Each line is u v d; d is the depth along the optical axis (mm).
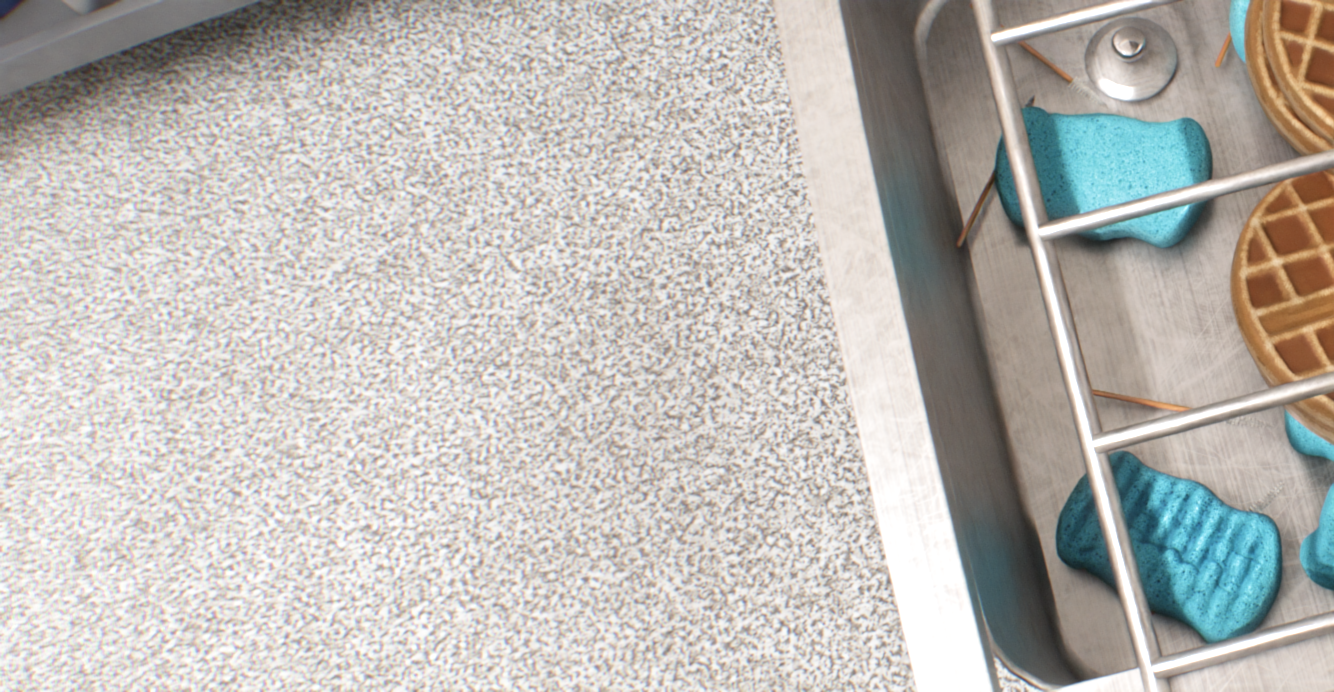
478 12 1259
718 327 1188
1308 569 885
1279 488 926
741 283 1198
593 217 1211
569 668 1115
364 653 1112
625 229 1209
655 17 1259
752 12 1261
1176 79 999
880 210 737
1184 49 1004
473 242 1203
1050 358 948
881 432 708
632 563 1137
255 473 1147
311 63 1245
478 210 1211
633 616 1127
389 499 1145
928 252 852
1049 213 946
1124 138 953
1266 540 891
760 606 1132
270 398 1164
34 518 1130
